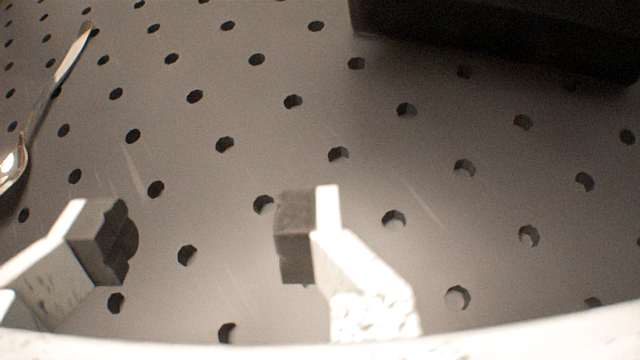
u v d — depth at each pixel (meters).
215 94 0.251
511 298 0.169
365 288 0.064
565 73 0.226
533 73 0.228
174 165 0.228
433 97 0.228
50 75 0.292
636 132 0.200
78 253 0.082
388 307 0.061
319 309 0.179
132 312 0.188
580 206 0.185
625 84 0.211
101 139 0.247
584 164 0.195
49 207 0.226
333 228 0.078
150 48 0.284
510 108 0.218
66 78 0.286
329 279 0.078
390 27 0.240
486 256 0.180
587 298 0.168
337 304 0.062
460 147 0.210
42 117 0.268
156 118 0.248
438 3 0.211
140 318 0.186
